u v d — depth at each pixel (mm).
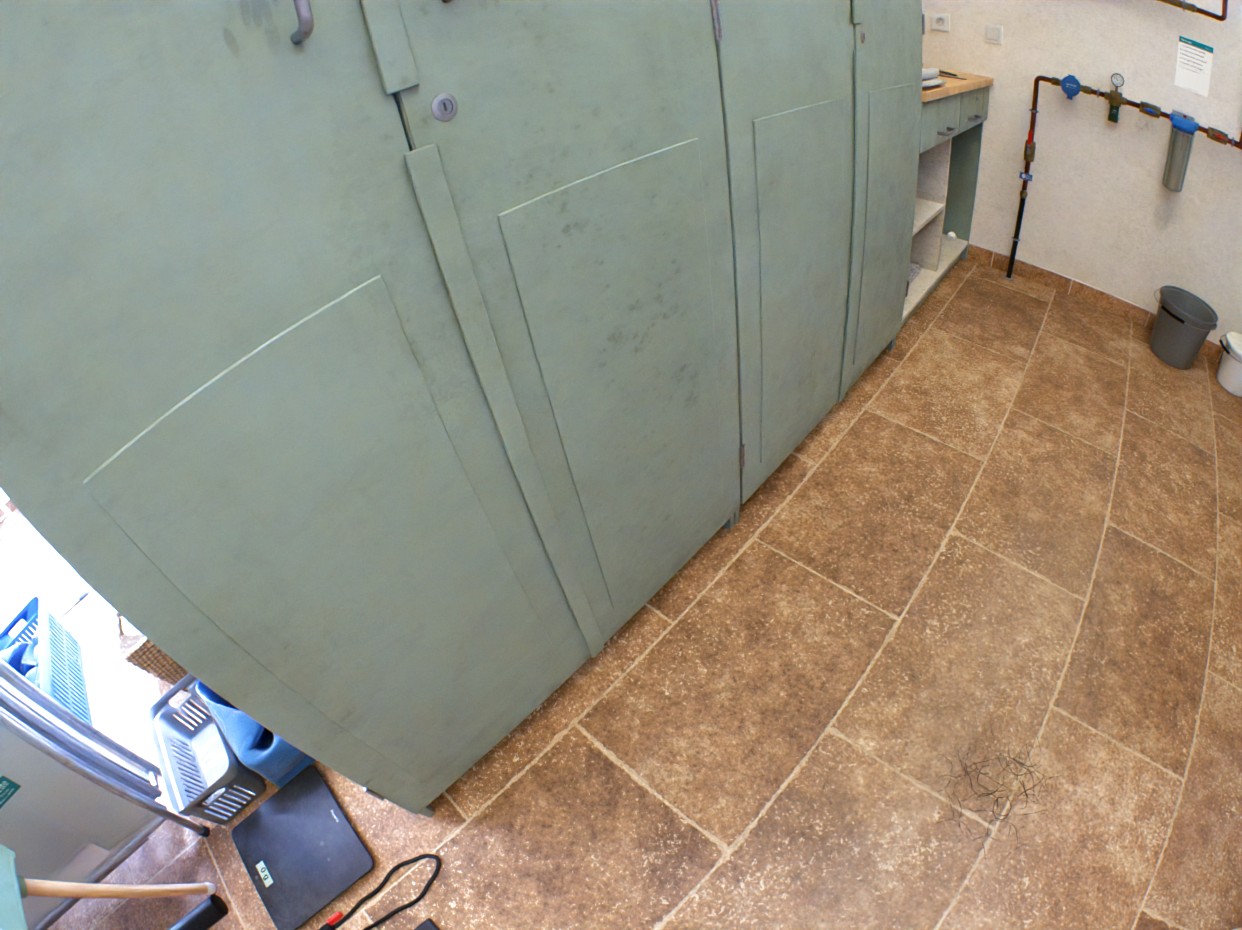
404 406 566
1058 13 1289
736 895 788
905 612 1142
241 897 789
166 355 360
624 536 990
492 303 600
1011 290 2068
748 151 804
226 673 504
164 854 836
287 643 555
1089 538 1159
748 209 868
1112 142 1469
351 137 403
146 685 1205
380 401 542
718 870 827
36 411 279
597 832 907
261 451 461
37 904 504
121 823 707
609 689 1128
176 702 1163
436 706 797
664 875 833
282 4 294
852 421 1605
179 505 410
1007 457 1406
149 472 377
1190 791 648
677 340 869
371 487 574
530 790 981
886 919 699
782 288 1046
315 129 375
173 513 407
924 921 678
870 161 1121
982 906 665
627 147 635
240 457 445
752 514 1412
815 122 897
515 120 512
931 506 1335
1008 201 1992
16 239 220
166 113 275
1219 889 467
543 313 654
